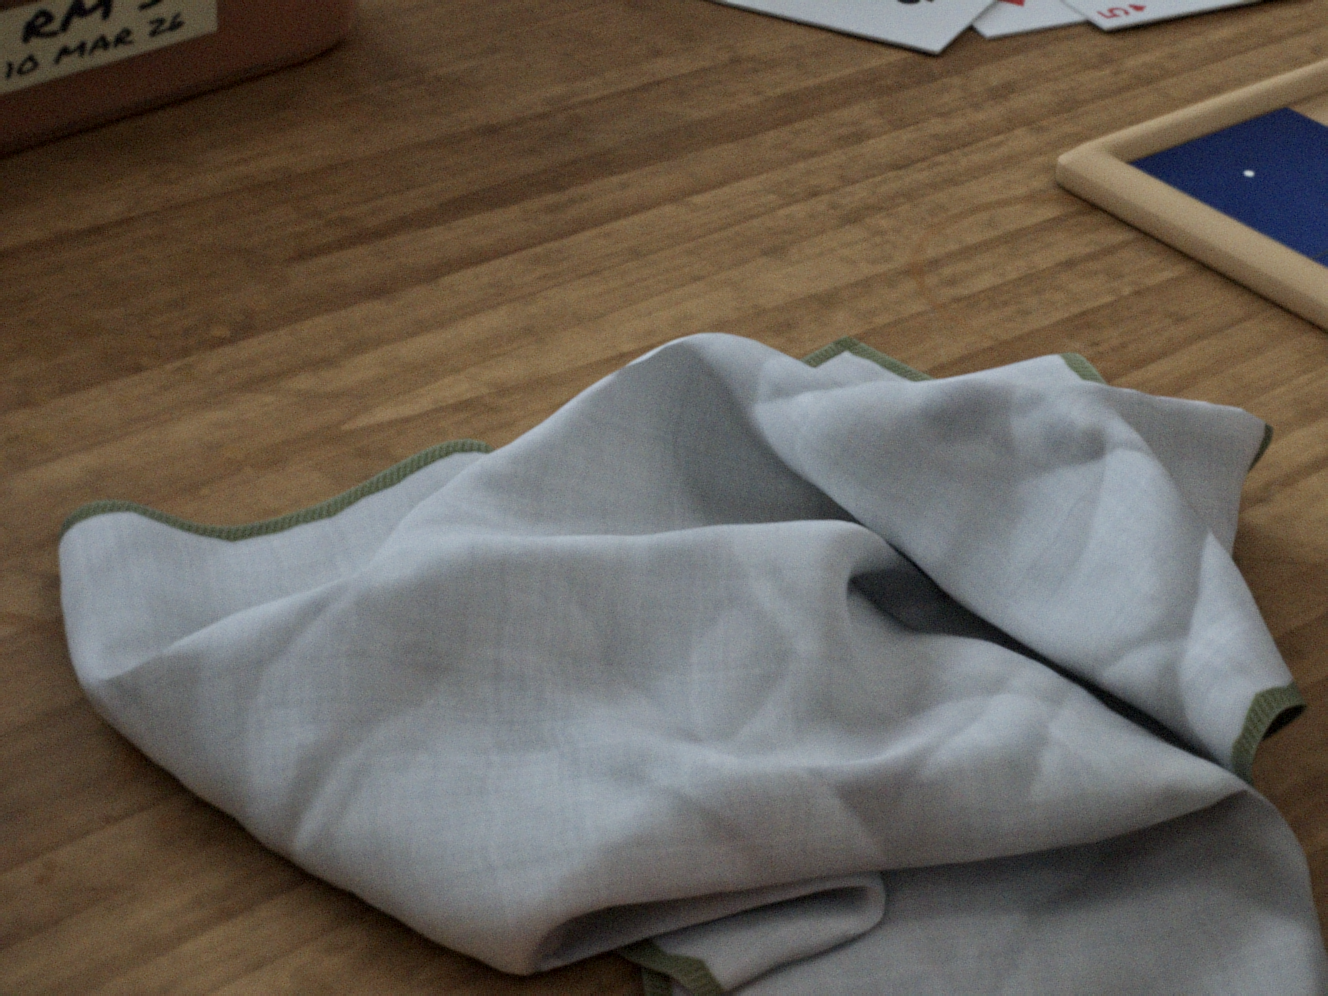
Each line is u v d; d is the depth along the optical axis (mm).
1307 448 566
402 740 429
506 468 500
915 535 483
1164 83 724
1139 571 454
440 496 494
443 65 707
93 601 474
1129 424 491
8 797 447
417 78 700
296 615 440
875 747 444
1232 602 446
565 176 656
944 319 605
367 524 508
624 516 502
